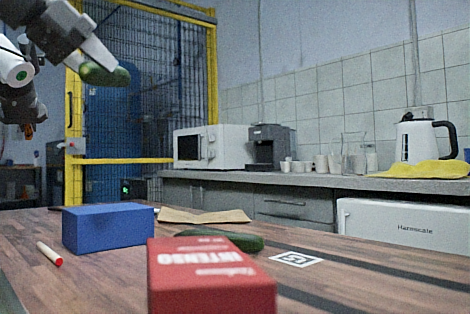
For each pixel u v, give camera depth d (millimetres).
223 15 2596
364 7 1691
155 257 362
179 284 282
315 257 610
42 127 4557
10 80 681
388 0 1595
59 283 499
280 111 2119
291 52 2063
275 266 565
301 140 1985
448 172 1000
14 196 4042
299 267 556
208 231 681
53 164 4038
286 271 538
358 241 717
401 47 1540
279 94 2128
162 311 275
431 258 584
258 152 1858
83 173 3645
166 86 3268
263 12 2258
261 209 1514
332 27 1837
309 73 1949
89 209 718
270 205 1472
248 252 653
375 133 1630
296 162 1559
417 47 1475
